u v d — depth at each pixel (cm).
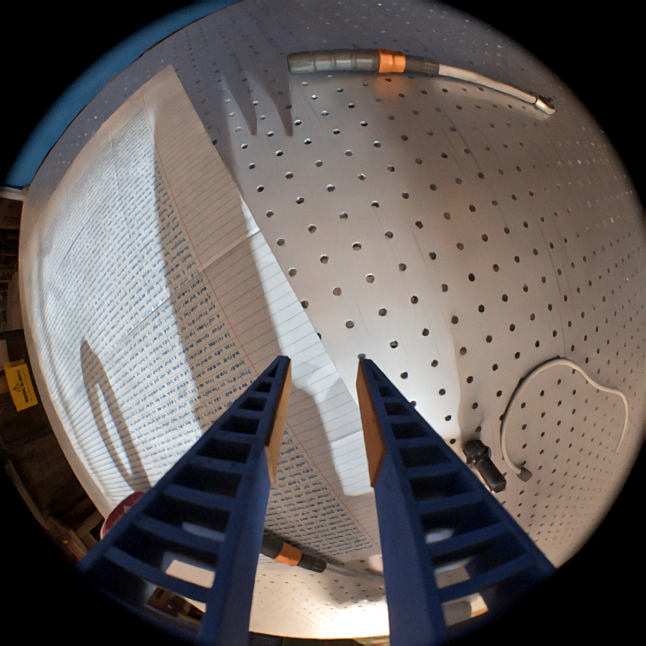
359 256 17.7
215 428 5.4
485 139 14.9
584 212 13.8
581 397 15.7
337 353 18.6
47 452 96.5
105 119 19.7
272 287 18.7
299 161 17.4
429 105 15.3
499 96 13.7
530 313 16.1
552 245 15.2
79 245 21.5
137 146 19.2
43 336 24.9
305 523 20.7
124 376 21.8
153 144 18.9
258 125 17.5
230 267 19.0
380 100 16.0
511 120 14.0
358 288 17.9
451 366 17.5
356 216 17.4
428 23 12.7
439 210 16.5
